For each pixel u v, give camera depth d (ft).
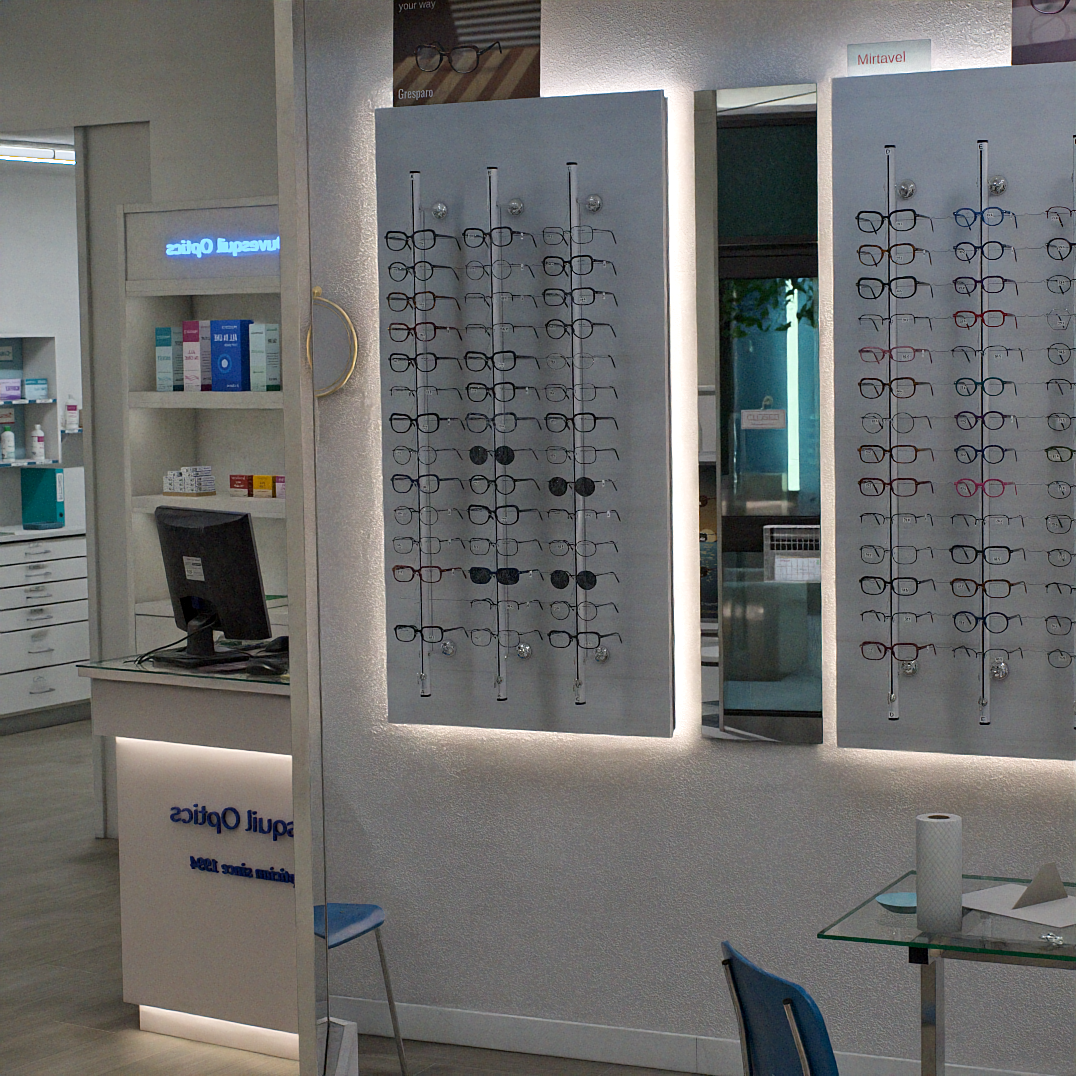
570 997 20.825
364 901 21.628
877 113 18.804
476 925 21.163
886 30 19.028
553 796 20.754
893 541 18.514
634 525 19.928
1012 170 18.390
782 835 19.890
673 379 20.005
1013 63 18.350
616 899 20.571
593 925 20.681
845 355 19.056
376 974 21.630
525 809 20.877
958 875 14.881
